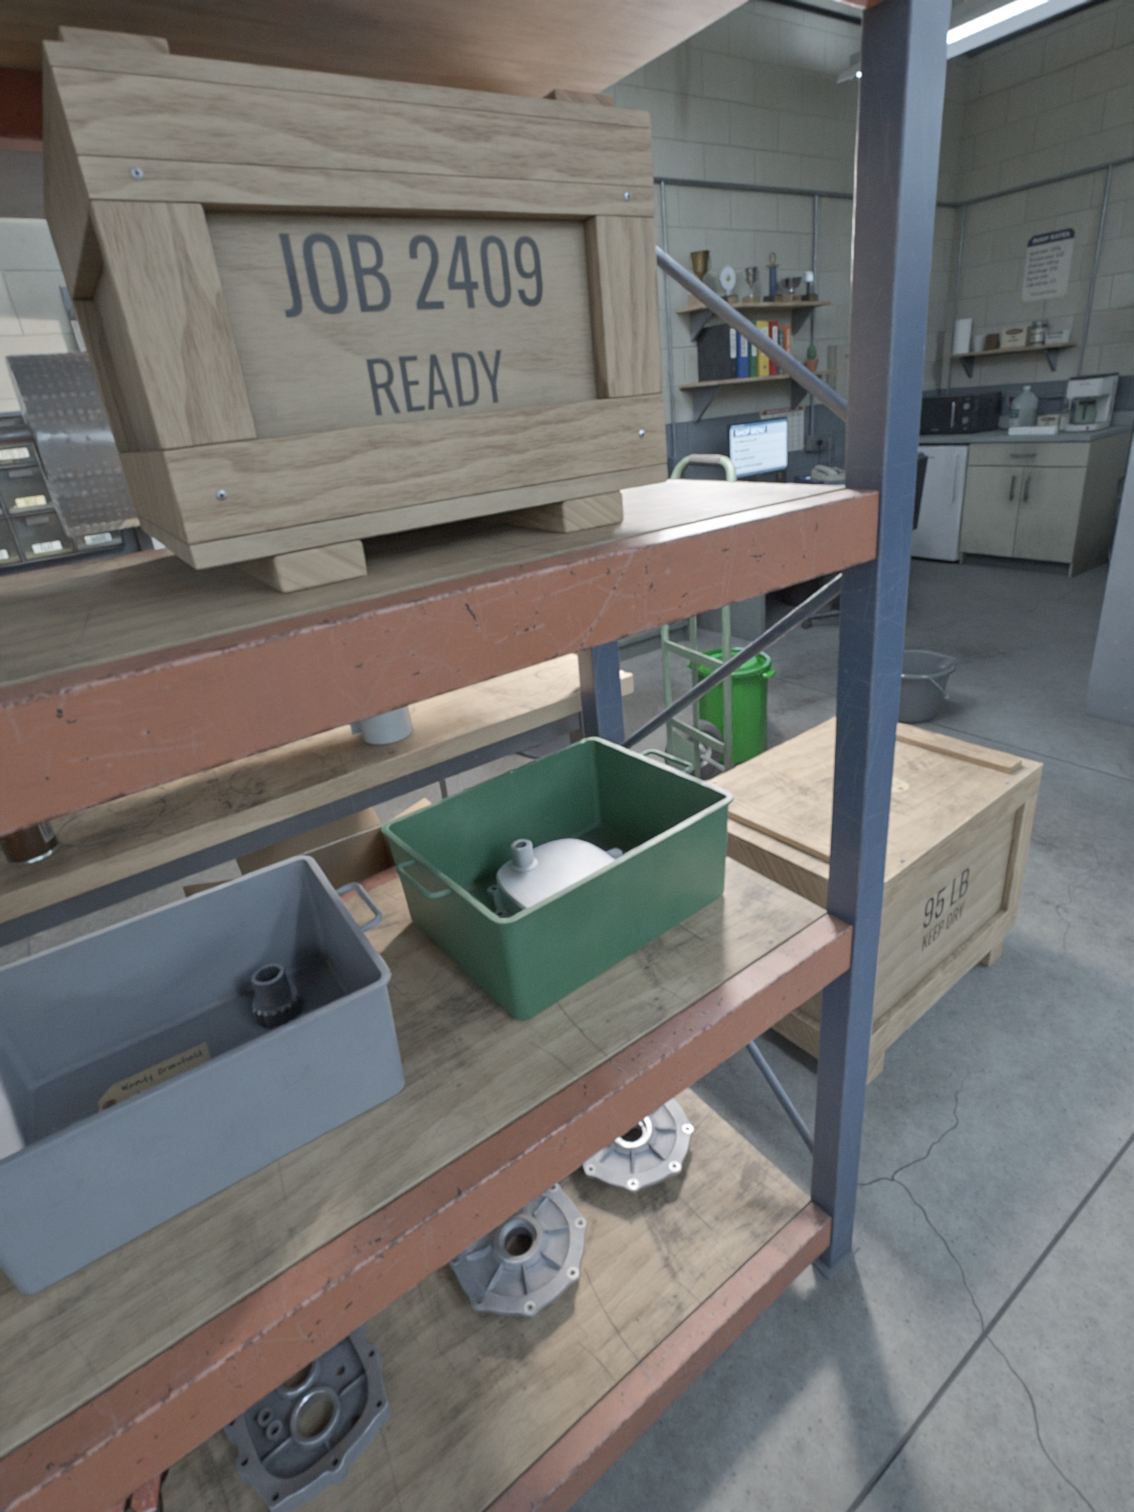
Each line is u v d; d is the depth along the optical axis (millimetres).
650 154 642
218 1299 650
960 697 3464
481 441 633
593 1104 798
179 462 518
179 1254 689
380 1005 775
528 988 892
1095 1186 1392
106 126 448
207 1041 926
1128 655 2966
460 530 795
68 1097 866
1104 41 4546
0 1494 542
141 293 480
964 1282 1267
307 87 497
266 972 955
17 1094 842
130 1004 926
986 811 1635
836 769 957
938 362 5856
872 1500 1034
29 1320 649
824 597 919
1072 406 5267
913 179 689
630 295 670
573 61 835
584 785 1271
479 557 641
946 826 1573
